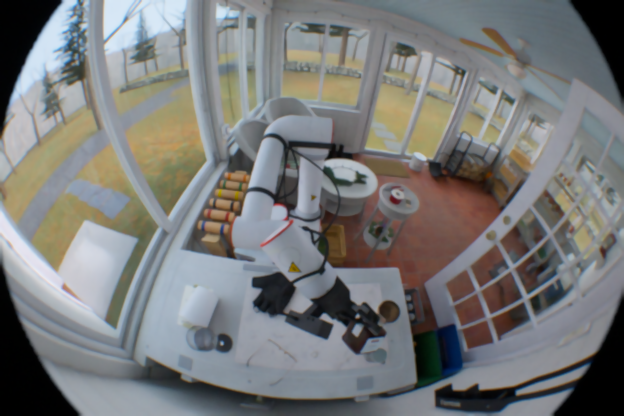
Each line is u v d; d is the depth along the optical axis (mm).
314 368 446
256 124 1743
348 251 1758
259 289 636
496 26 599
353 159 2947
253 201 439
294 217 802
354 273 725
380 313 592
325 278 312
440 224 2119
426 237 1949
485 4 420
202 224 919
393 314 574
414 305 1285
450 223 2147
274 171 512
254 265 705
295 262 301
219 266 678
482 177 2871
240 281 648
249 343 483
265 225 410
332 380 416
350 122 2775
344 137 2973
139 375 288
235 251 880
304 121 593
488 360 530
